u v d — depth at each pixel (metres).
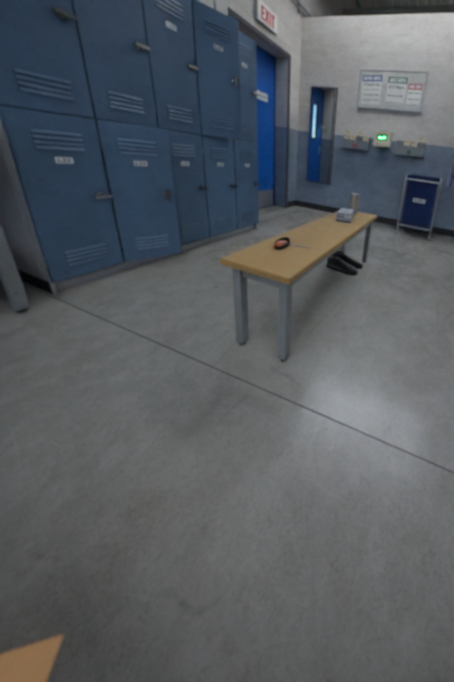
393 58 3.042
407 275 2.004
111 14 1.227
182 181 1.736
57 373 0.864
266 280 0.948
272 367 1.000
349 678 0.422
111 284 1.390
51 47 1.069
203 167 1.869
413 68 3.004
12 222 1.178
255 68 2.152
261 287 1.557
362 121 3.352
